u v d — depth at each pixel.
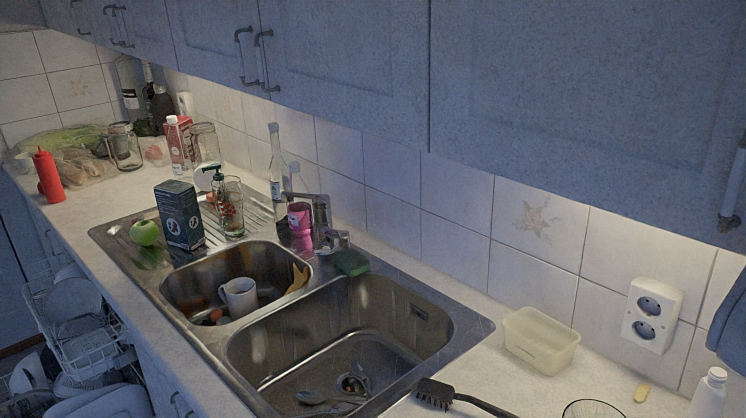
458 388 0.984
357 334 1.385
